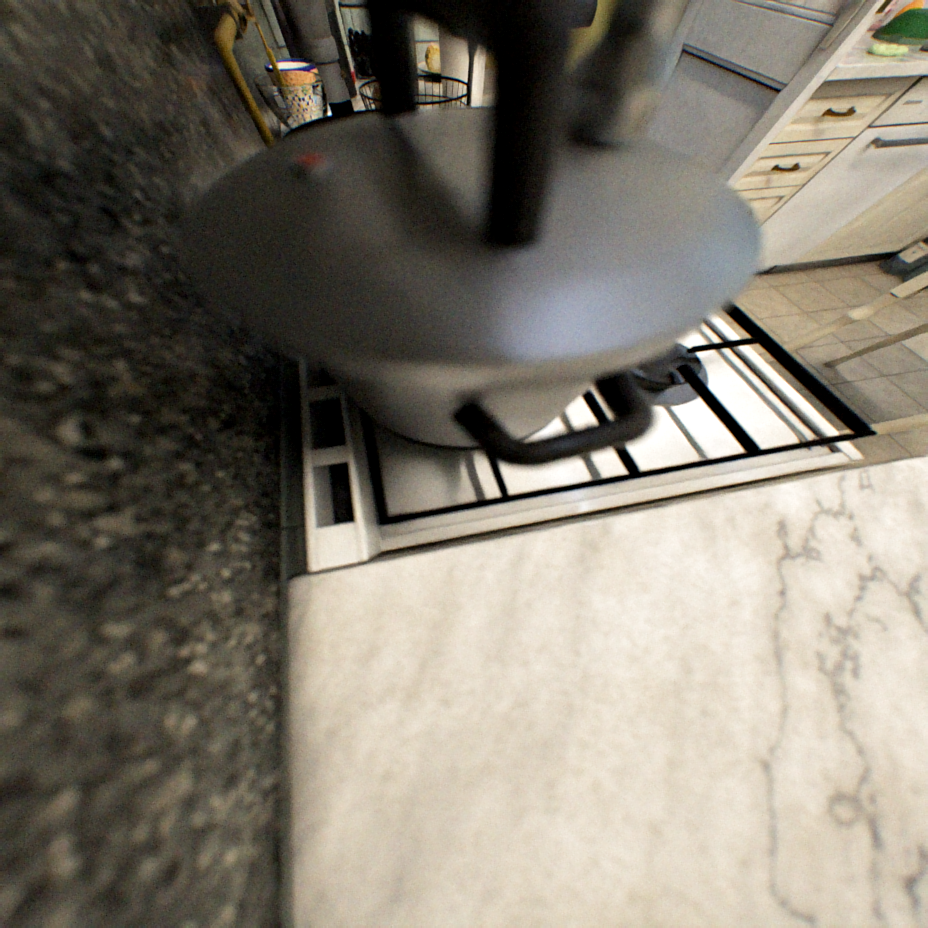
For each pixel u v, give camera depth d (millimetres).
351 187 86
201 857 105
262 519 190
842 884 134
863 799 146
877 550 202
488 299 73
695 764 152
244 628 152
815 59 685
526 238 74
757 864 136
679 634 178
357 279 75
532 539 204
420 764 151
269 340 92
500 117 53
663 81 84
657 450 284
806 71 702
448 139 96
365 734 157
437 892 132
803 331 1505
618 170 91
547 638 177
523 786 148
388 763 151
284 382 276
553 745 155
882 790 148
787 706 163
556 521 250
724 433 294
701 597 188
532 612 183
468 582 191
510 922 128
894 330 1511
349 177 87
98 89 159
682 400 308
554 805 145
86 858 79
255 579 169
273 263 80
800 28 696
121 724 94
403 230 78
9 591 80
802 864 136
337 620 181
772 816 143
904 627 181
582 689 166
